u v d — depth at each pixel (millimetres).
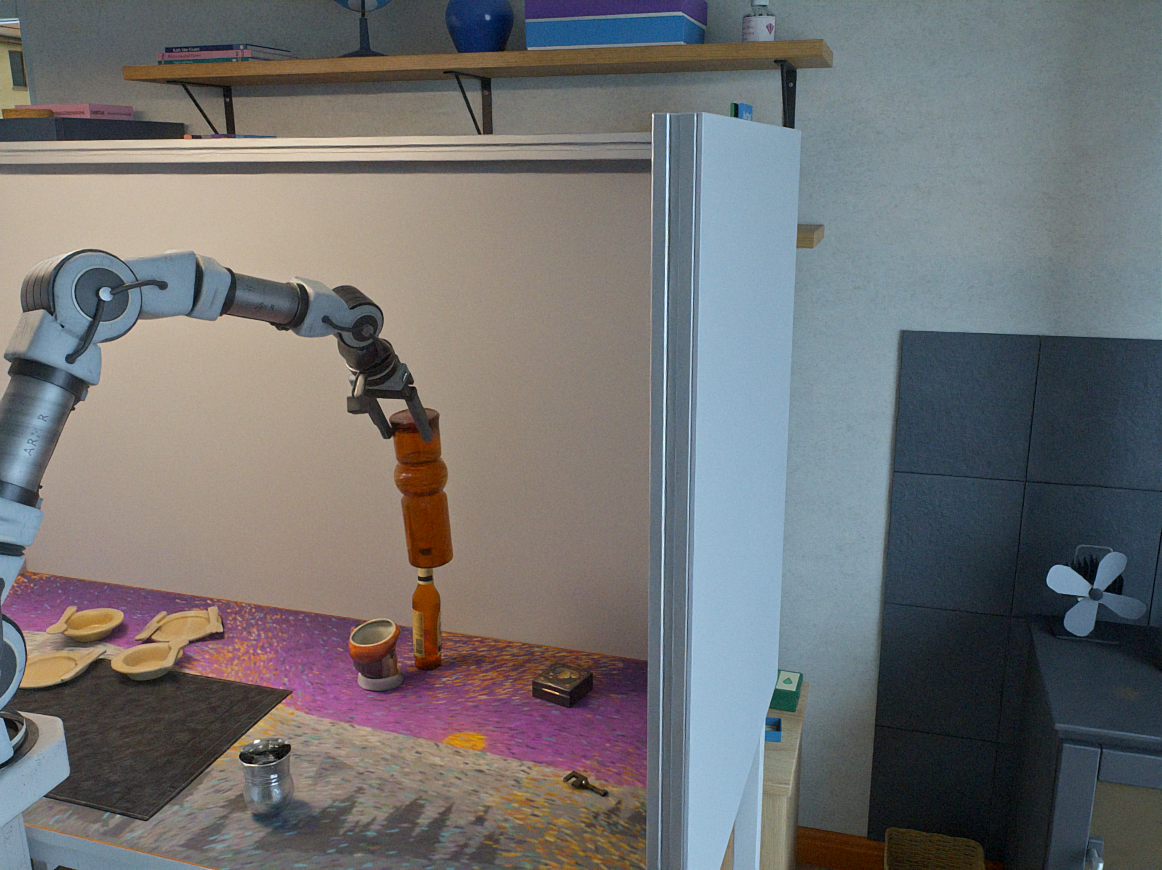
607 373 1717
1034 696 1935
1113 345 1981
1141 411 1996
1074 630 1900
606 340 1703
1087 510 2071
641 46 1863
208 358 1960
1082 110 1907
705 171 906
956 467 2124
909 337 2086
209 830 1374
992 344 2044
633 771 1500
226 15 2350
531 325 1738
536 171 1668
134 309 1135
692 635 1009
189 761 1529
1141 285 1952
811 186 2078
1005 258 2008
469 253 1740
